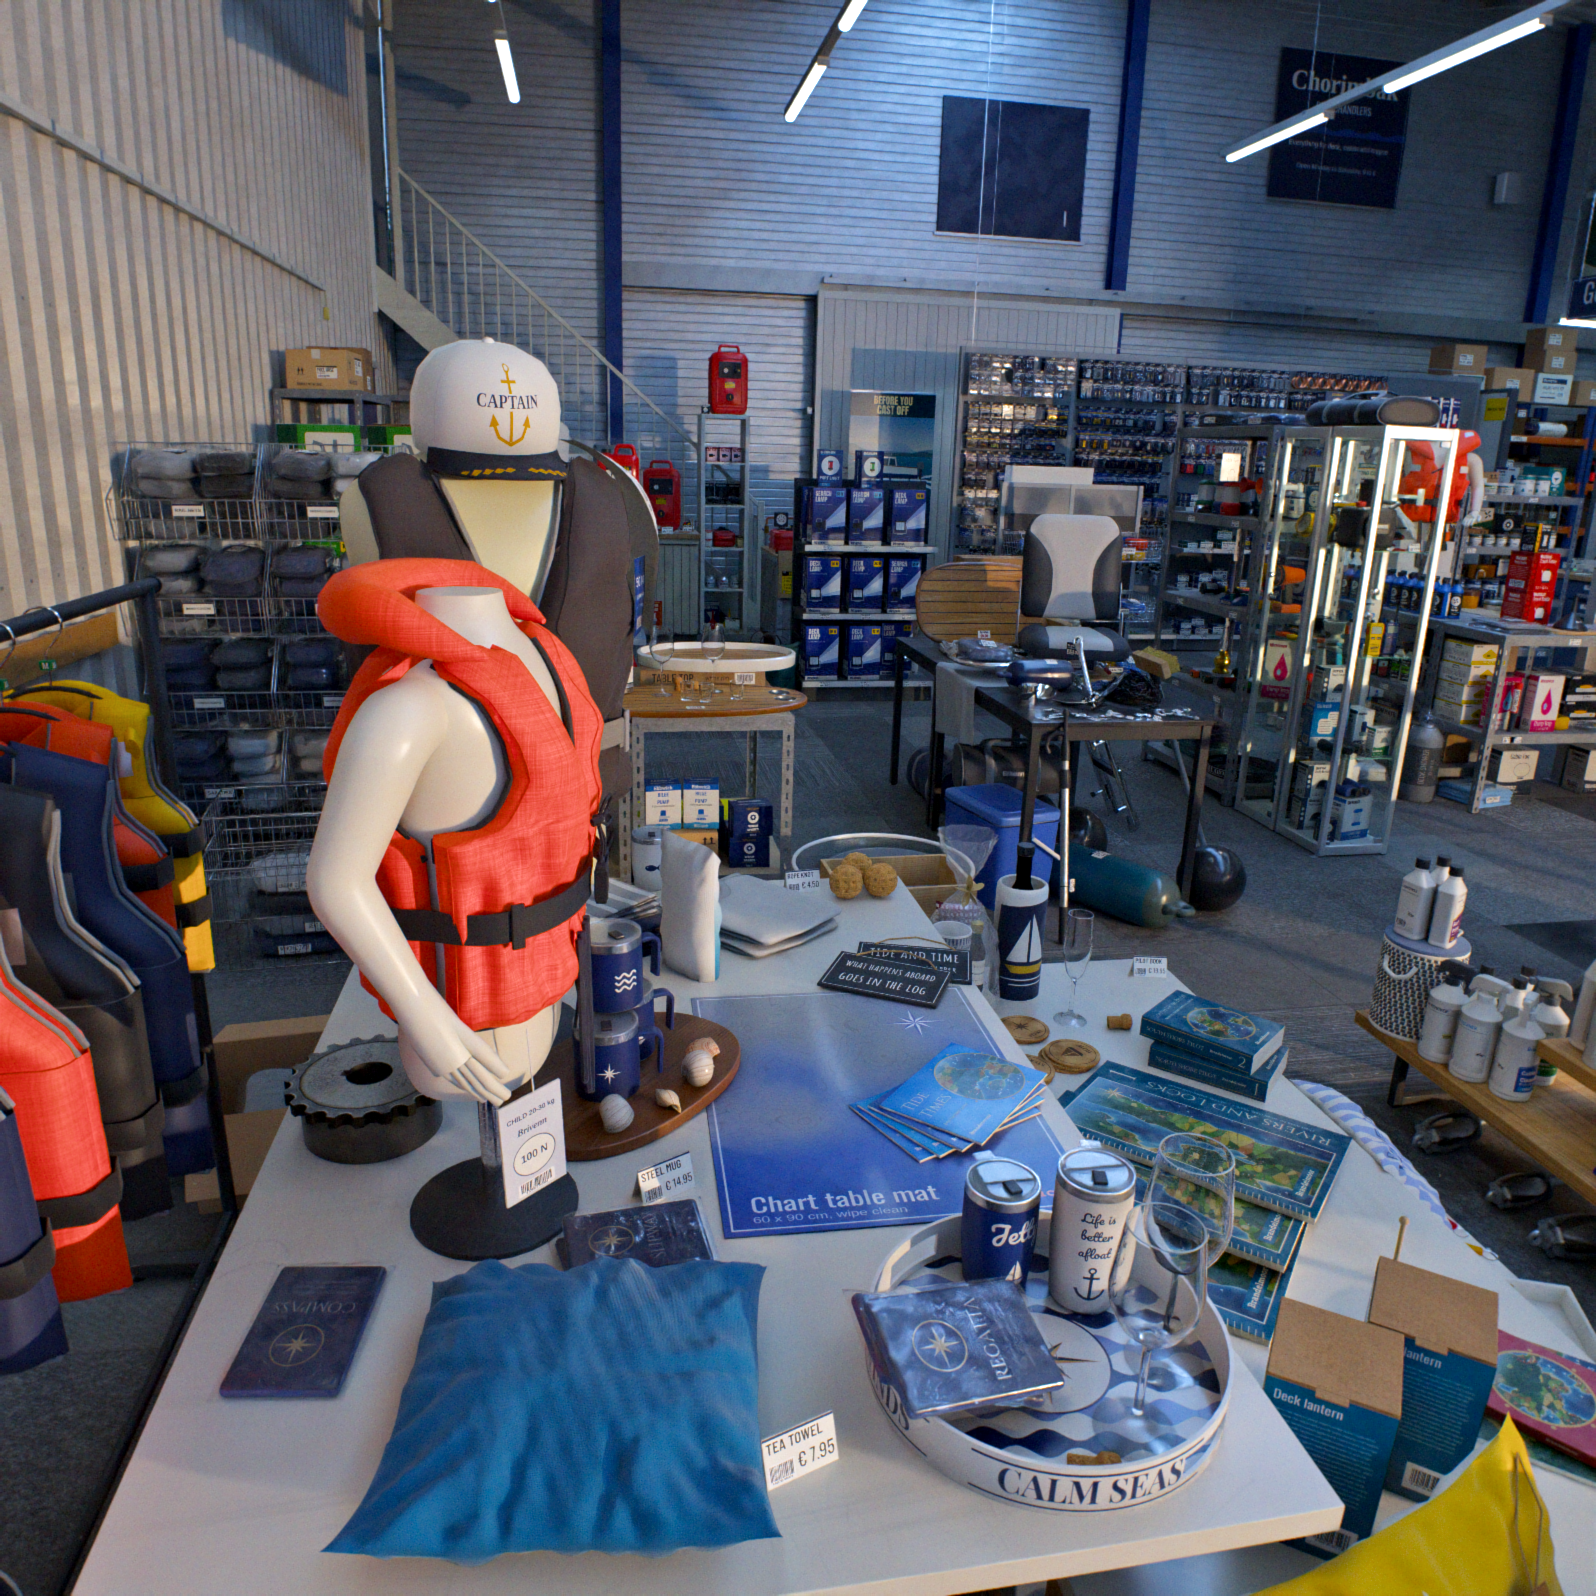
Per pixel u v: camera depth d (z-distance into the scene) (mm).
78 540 3933
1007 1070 1588
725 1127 1463
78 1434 1821
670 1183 1326
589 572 1424
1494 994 2589
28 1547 1620
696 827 3886
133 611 4489
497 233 10317
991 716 7284
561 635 1418
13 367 3526
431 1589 848
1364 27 11087
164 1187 1310
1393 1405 1052
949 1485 955
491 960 1066
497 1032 1121
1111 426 9781
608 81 9977
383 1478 872
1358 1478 1074
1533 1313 1454
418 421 1377
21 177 3550
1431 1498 1004
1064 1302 1154
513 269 10426
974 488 9729
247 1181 2280
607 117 10059
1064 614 4737
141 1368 1964
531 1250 1227
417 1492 846
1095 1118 1835
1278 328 11816
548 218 10359
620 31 9880
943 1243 1227
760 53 10261
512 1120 1107
